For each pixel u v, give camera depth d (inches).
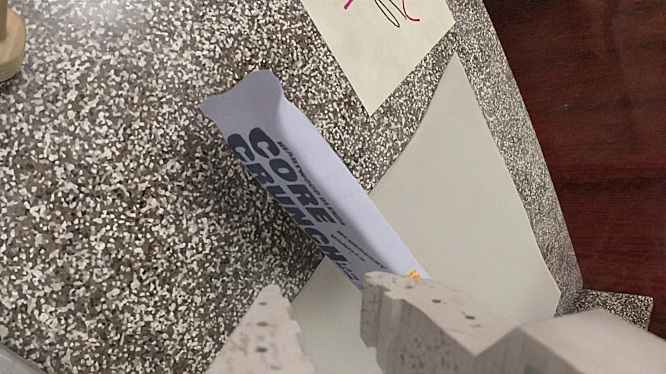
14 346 5.39
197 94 7.34
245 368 2.38
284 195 7.39
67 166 5.97
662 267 18.52
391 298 3.56
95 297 6.22
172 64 7.04
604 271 20.39
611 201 23.52
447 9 12.23
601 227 22.58
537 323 2.15
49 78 5.77
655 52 31.97
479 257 13.18
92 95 6.20
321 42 9.15
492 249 13.73
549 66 40.01
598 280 20.22
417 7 11.30
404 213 10.83
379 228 7.20
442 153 11.90
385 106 10.44
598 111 30.53
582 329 2.08
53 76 5.81
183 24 7.14
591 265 21.13
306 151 6.28
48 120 5.78
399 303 3.55
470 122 12.86
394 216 10.58
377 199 10.19
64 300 5.91
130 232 6.60
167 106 7.00
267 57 8.27
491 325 2.98
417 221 11.18
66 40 5.90
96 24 6.19
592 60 36.55
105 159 6.35
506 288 14.42
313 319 8.93
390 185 10.48
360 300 9.85
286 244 8.56
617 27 38.67
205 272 7.44
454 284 12.31
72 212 6.02
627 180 23.95
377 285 3.91
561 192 26.46
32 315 5.59
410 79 11.07
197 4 7.30
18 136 5.51
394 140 10.64
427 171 11.45
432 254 11.61
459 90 12.46
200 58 7.37
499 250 14.04
